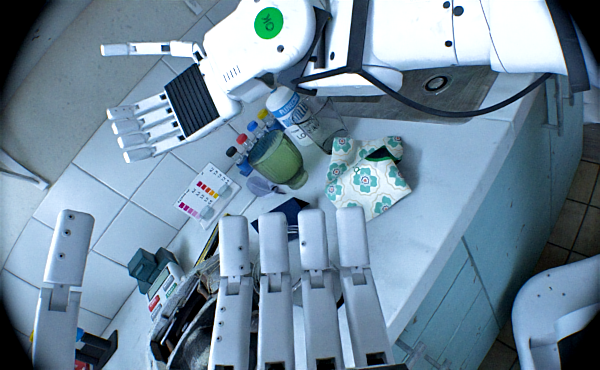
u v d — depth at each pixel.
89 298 0.636
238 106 0.330
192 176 0.709
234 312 0.121
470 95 0.388
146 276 0.568
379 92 0.293
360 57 0.236
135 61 0.575
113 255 0.648
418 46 0.221
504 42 0.180
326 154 0.525
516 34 0.172
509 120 0.330
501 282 0.635
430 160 0.371
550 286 0.589
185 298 0.421
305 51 0.253
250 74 0.264
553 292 0.578
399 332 0.301
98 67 0.538
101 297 0.653
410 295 0.290
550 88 0.511
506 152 0.340
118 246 0.650
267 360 0.106
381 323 0.115
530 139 0.498
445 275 0.422
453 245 0.317
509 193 0.497
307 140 0.571
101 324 0.667
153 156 0.353
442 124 0.394
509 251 0.601
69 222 0.099
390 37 0.229
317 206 0.455
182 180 0.697
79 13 0.478
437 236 0.305
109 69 0.551
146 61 0.587
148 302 0.535
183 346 0.334
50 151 0.527
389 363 0.103
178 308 0.404
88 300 0.636
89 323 0.649
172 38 0.603
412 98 0.738
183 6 0.595
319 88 0.276
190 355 0.320
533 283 0.618
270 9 0.243
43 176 0.530
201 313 0.345
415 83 0.767
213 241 0.565
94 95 0.548
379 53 0.242
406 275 0.301
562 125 0.481
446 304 0.460
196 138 0.357
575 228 0.903
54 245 0.094
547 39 0.162
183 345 0.334
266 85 0.305
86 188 0.580
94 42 0.520
